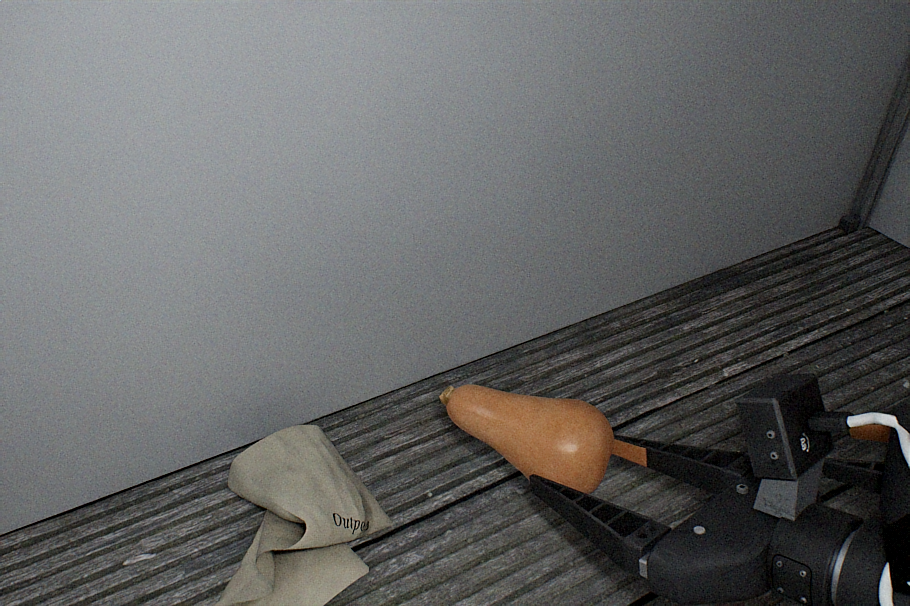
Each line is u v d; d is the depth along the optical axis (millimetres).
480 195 660
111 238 517
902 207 945
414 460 671
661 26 656
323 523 533
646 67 674
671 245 838
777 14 719
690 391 743
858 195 973
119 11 444
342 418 713
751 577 368
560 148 676
